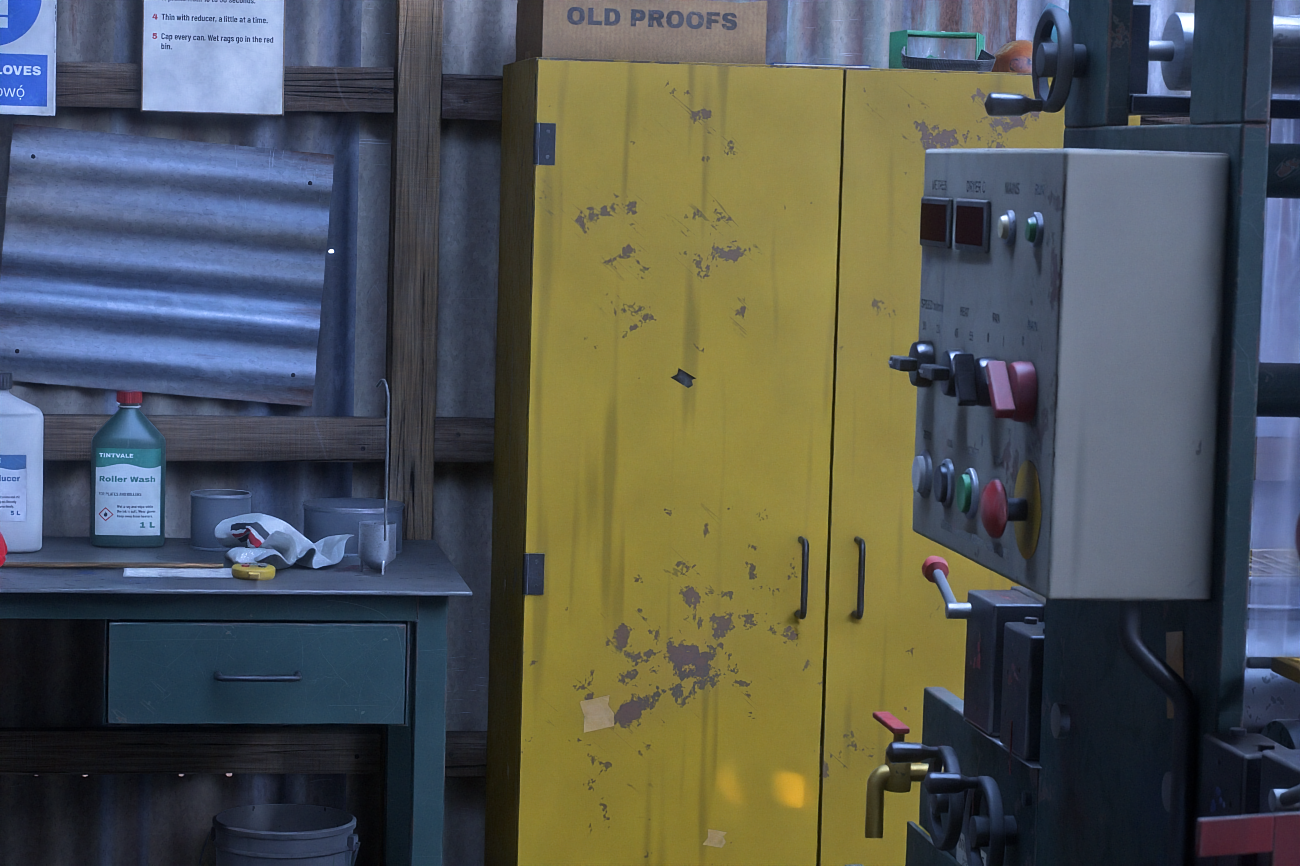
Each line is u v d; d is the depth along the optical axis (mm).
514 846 4693
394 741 4991
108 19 4987
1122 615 2154
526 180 4665
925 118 4654
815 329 4657
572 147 4580
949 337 2395
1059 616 2503
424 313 5046
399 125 5015
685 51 4763
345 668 4459
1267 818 1428
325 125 5060
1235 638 2130
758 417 4656
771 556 4677
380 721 4473
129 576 4509
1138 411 2122
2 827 5071
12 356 4986
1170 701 2225
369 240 5081
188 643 4423
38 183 4983
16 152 4957
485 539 5151
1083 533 2124
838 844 4730
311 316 5056
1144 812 2283
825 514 4683
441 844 4513
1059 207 2109
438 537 5138
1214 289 2123
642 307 4616
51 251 4980
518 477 4711
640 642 4658
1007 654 2615
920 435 2481
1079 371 2114
